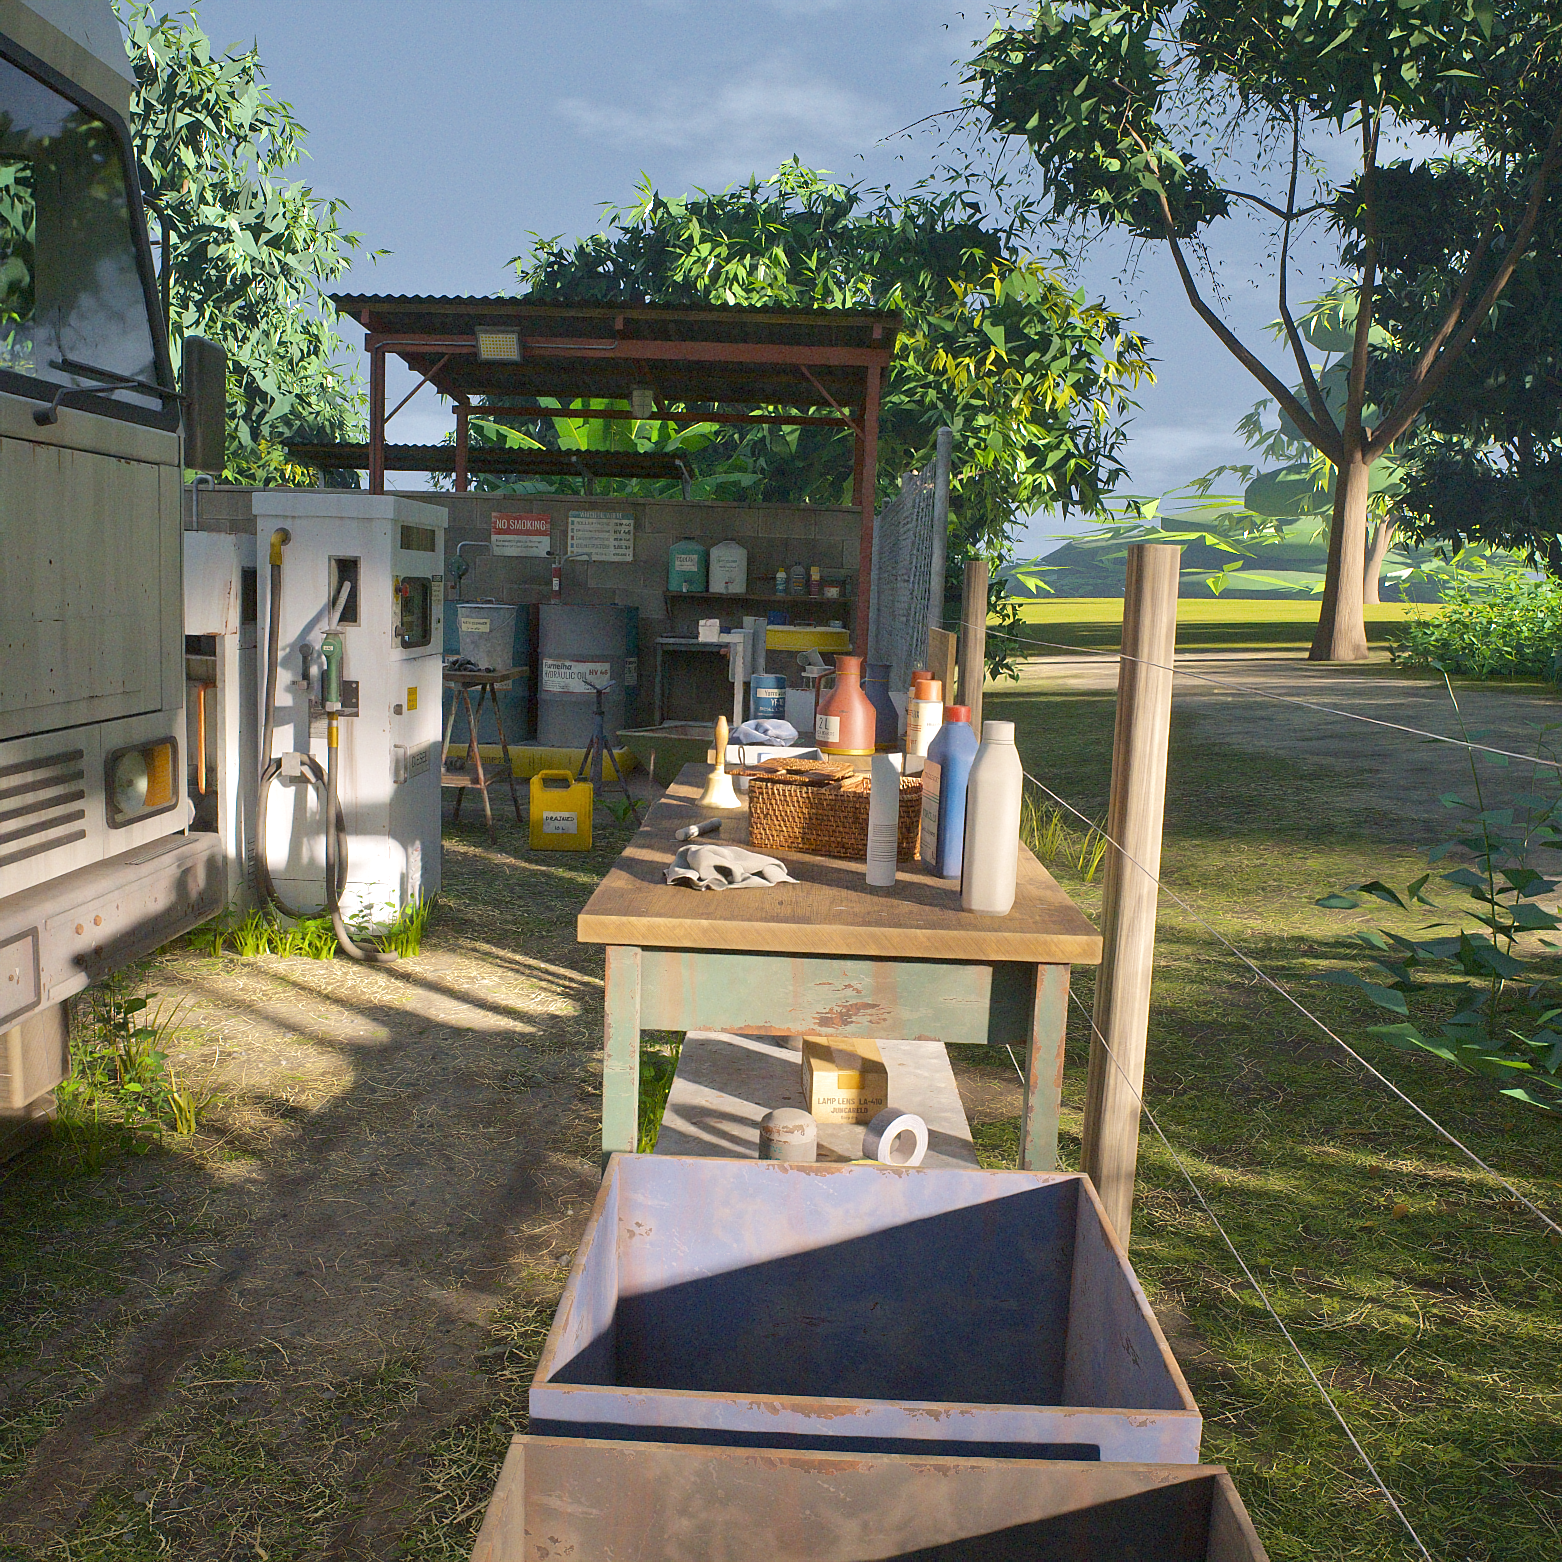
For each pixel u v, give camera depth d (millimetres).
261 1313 2294
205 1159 2893
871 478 7808
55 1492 1801
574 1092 3386
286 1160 2911
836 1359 1582
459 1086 3391
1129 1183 2203
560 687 8696
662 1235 1567
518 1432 1997
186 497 9822
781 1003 1716
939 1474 1016
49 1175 2760
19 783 2485
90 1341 2175
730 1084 2683
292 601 4455
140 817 2941
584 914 1637
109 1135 2793
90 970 2645
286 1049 3585
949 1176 1550
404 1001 4052
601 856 6317
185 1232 2564
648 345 7739
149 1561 1684
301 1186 2781
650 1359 1587
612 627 8728
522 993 4183
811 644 8107
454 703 6435
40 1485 1813
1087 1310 1468
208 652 4572
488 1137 3087
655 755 6036
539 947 4717
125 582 2853
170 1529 1746
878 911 1708
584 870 6010
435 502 9784
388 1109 3222
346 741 4511
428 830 5033
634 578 9825
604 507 9764
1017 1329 1572
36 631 2513
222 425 3492
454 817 7089
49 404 2527
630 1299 1578
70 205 3043
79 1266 2412
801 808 2057
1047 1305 1568
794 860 2010
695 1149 2364
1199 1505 1015
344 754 4517
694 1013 1720
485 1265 2498
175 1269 2424
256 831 4468
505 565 9832
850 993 1712
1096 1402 1403
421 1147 3014
